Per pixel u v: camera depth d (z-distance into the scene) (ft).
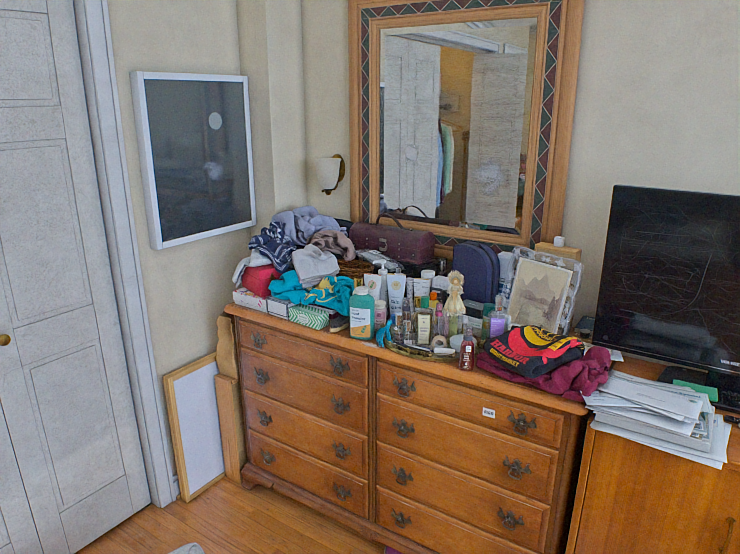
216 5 6.597
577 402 4.575
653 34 5.012
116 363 6.473
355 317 5.729
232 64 6.984
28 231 5.343
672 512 4.377
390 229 6.691
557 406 4.627
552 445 4.850
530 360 4.687
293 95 7.314
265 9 6.615
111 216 5.944
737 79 4.739
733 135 4.875
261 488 7.656
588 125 5.565
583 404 4.554
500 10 5.629
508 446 5.097
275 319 6.382
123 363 6.556
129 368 6.628
